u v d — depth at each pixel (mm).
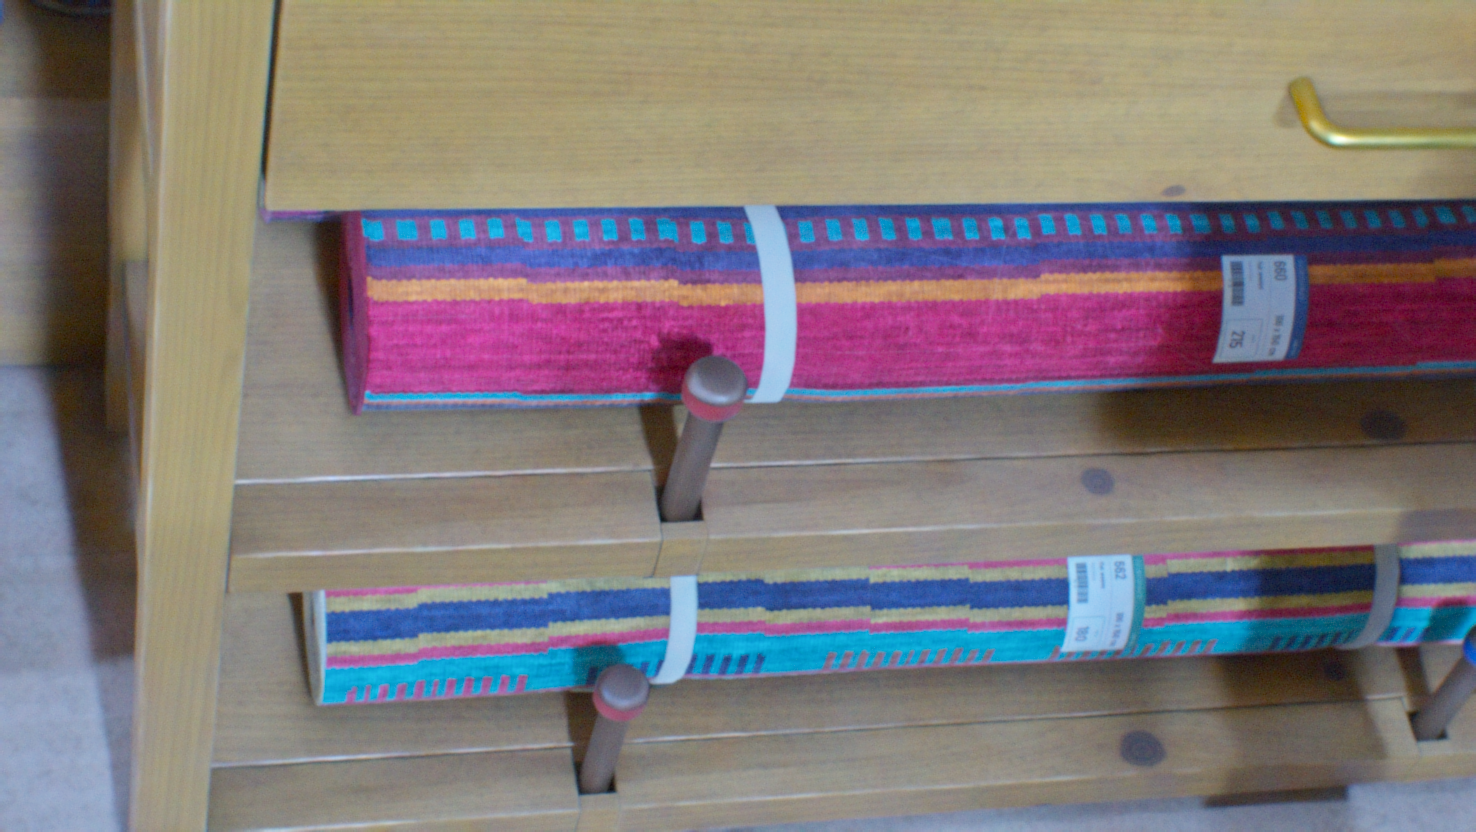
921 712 1979
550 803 1881
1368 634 2024
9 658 1945
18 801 1884
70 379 2090
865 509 1661
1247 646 2006
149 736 1703
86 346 2082
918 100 1336
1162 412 1748
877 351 1637
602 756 1855
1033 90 1344
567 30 1255
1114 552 1722
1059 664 2025
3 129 1877
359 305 1574
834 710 1966
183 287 1359
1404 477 1755
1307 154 1423
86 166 1921
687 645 1883
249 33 1224
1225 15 1324
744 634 1889
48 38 1885
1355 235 1714
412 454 1622
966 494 1682
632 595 1866
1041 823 2026
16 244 1974
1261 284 1689
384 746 1882
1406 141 1362
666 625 1875
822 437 1686
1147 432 1737
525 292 1576
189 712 1688
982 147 1373
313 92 1259
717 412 1537
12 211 1945
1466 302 1728
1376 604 2005
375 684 1837
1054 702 2005
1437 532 1771
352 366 1621
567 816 1885
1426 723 2039
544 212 1601
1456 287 1724
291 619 1925
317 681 1849
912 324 1635
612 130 1315
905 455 1690
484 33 1247
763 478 1660
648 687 1806
